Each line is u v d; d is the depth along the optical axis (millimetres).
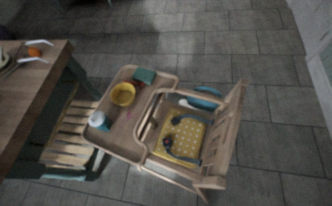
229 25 2008
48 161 1529
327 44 1378
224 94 1571
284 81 1537
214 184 449
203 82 1675
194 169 800
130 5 2562
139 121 727
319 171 1164
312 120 1334
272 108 1433
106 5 2674
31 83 755
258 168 1234
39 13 2901
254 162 1255
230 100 650
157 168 1347
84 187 1366
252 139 1337
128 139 710
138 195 1273
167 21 2231
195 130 862
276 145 1288
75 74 999
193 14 2215
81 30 2450
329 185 1119
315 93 1436
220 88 1609
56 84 895
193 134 854
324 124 1305
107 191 1323
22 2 3093
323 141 1250
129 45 2120
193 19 2166
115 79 869
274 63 1648
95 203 1295
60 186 1401
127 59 2005
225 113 667
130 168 1381
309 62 1552
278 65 1630
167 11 2338
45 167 844
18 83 769
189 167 801
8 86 770
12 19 2948
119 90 820
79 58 2155
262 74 1609
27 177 743
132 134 718
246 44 1822
